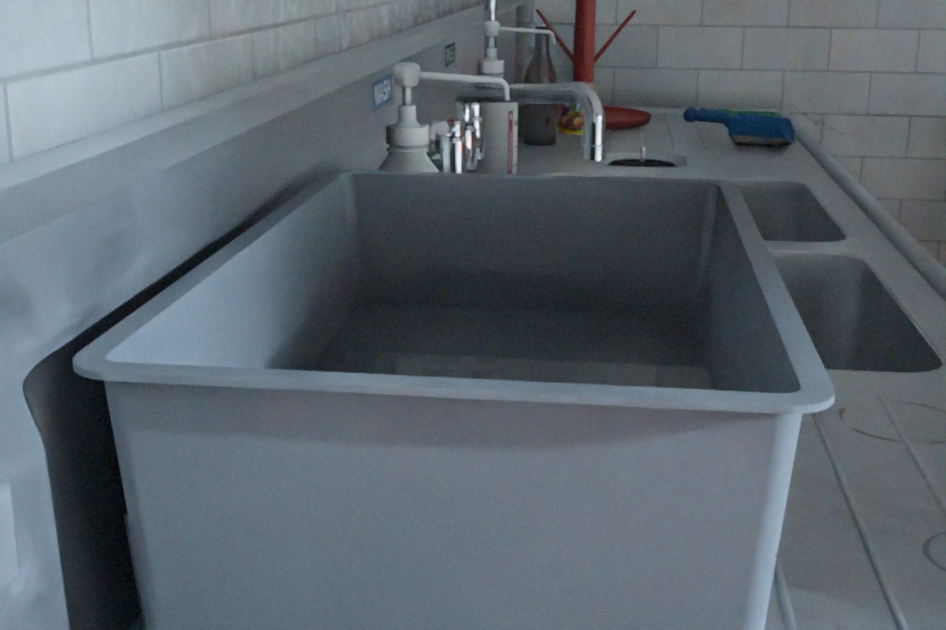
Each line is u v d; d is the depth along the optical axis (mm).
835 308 1568
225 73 899
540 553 549
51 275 567
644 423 521
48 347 567
